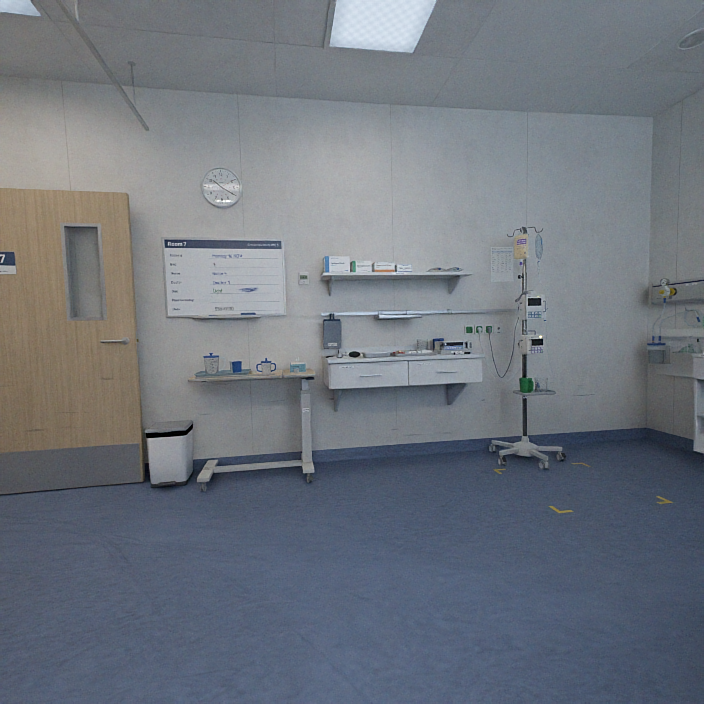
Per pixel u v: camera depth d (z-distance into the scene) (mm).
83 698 1254
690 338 3349
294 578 1800
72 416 2925
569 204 3611
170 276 3108
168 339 3141
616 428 3801
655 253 3700
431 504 2510
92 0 2260
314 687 1257
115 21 2406
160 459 2897
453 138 3415
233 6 2307
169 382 3158
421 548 2015
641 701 1197
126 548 2103
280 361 3284
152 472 2896
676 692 1226
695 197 3344
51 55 2685
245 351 3236
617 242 3704
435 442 3526
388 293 3396
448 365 3049
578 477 2902
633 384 3805
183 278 3124
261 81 2977
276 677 1297
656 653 1365
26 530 2345
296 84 3021
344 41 2578
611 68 2969
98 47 2614
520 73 2977
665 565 1846
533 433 3672
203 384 3199
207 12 2346
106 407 2956
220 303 3176
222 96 3114
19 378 2860
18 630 1553
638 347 3793
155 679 1308
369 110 3293
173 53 2673
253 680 1289
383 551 1996
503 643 1410
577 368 3707
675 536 2091
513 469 3088
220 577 1826
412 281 3423
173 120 3069
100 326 2922
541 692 1226
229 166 3147
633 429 3826
